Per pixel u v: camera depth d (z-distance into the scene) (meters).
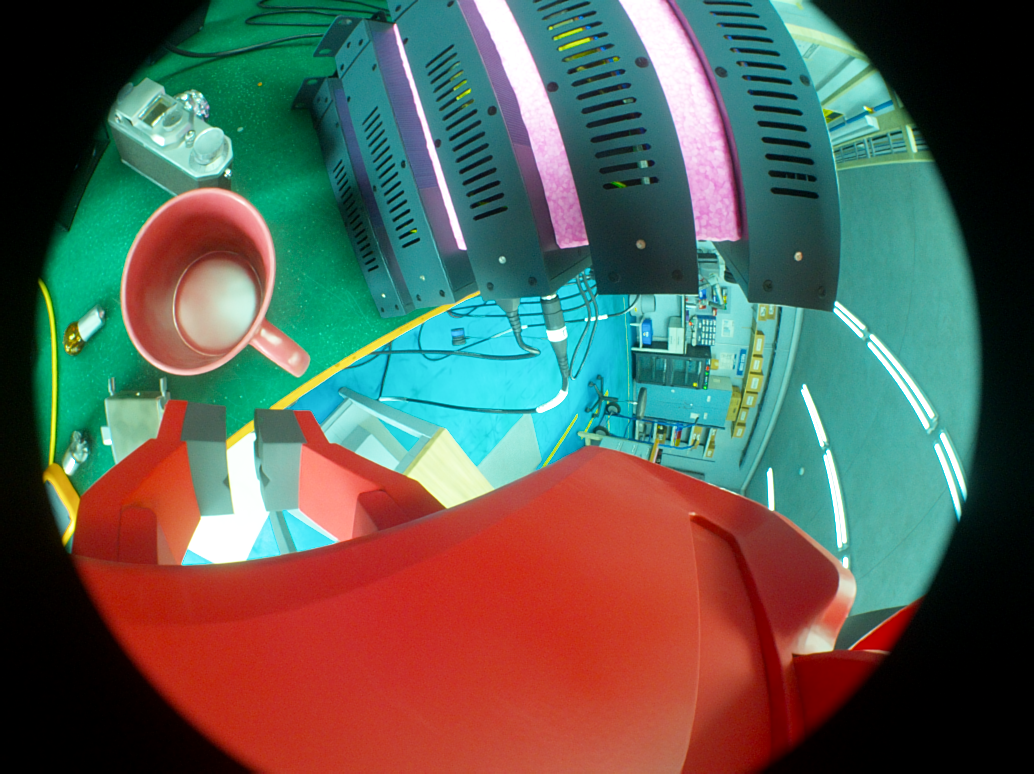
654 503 0.054
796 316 2.501
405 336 1.010
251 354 0.141
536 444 1.897
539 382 1.852
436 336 1.132
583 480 0.055
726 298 3.221
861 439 0.910
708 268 2.633
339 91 0.110
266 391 0.153
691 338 3.704
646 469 0.076
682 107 0.058
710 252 2.706
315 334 0.183
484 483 0.573
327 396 0.777
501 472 1.591
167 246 0.051
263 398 0.151
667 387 4.133
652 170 0.070
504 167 0.098
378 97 0.096
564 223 0.116
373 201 0.165
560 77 0.062
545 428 1.989
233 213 0.072
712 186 0.072
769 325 2.911
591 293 0.394
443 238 0.148
